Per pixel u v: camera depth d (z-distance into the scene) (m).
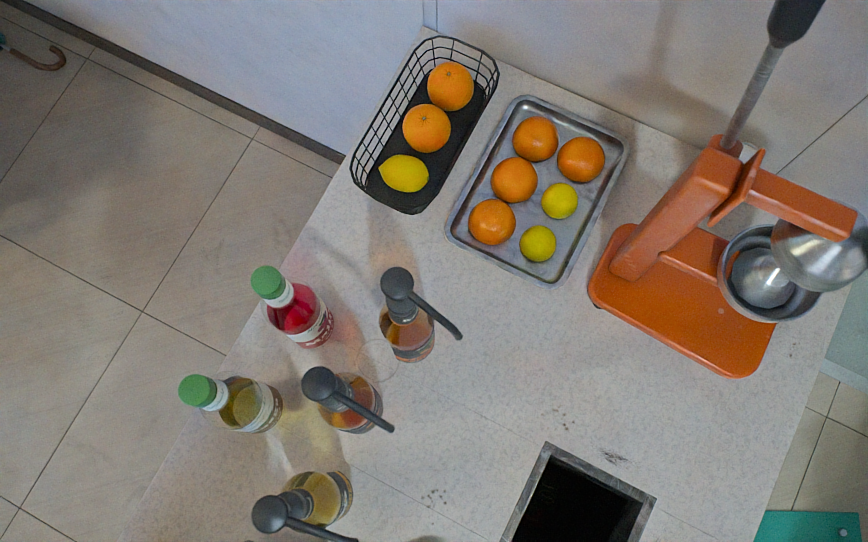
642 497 1.022
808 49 0.865
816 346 1.076
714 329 1.054
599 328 1.086
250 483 1.034
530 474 1.031
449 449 1.043
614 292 1.070
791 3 0.529
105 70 2.219
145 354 1.991
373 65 1.452
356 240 1.126
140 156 2.144
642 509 1.018
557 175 1.150
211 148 2.149
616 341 1.081
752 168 0.702
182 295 2.033
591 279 1.078
